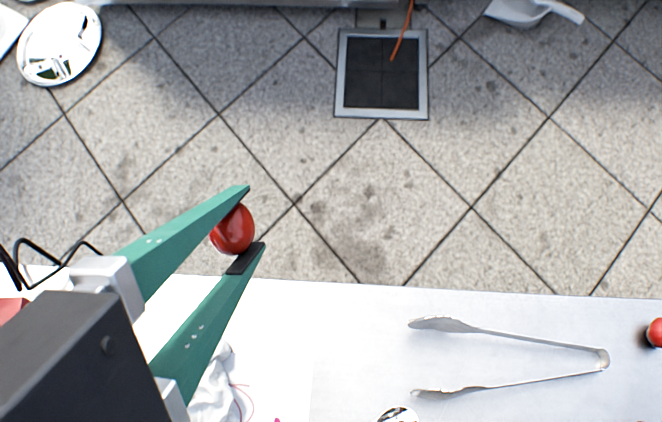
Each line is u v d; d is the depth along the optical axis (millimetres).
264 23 1765
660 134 1564
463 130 1589
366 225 1485
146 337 586
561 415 541
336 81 1683
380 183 1533
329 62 1706
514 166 1538
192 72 1701
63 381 164
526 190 1509
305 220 1499
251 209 1516
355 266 1442
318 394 558
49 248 1492
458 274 1425
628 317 576
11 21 1795
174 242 238
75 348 169
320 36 1737
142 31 1772
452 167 1544
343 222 1491
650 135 1563
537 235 1458
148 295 219
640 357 559
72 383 167
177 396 230
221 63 1710
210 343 261
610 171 1525
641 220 1475
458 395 520
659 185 1502
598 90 1627
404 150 1570
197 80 1688
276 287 602
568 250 1439
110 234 1502
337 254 1460
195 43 1744
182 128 1624
